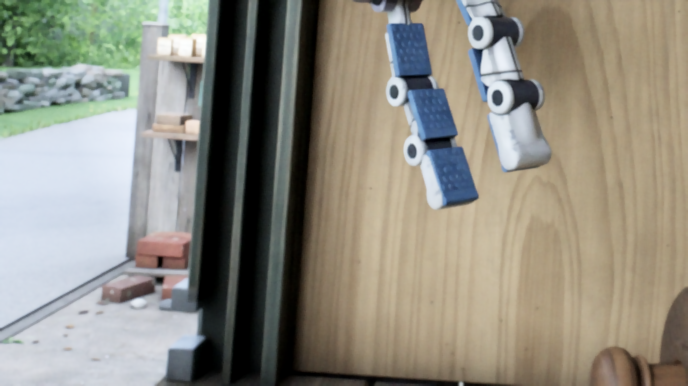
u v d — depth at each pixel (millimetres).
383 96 689
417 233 685
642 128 686
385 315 683
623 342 681
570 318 682
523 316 682
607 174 685
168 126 4208
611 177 685
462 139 687
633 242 683
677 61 688
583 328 681
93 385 2889
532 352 681
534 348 681
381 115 688
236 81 689
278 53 690
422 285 684
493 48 452
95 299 3751
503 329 682
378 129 688
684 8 689
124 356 3148
